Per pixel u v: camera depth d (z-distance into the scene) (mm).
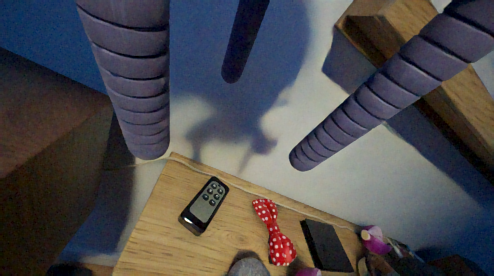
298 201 444
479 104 201
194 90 259
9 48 219
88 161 212
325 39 220
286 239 296
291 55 231
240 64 118
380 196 450
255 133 312
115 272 173
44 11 196
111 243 606
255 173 383
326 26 211
